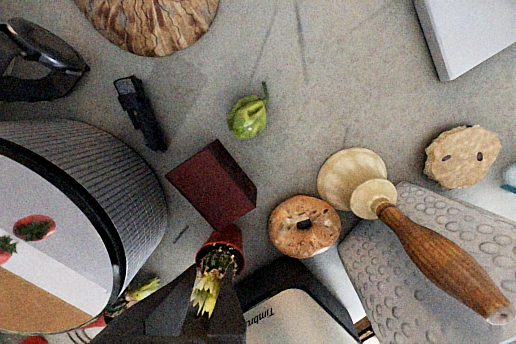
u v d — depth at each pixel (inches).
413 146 8.70
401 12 7.05
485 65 7.62
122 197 6.70
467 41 6.85
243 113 6.82
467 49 6.93
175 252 10.67
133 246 6.90
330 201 9.14
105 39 7.32
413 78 7.77
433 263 4.18
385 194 6.89
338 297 11.82
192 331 10.76
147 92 7.94
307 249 9.23
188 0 6.38
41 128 6.36
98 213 5.81
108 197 6.21
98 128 8.02
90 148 6.75
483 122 8.35
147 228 7.72
